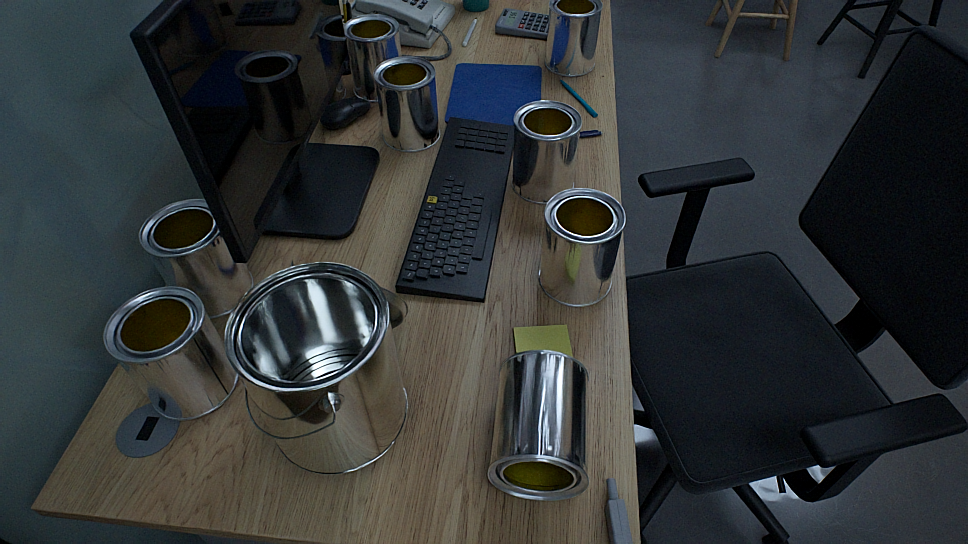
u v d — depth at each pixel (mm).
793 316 1216
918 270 999
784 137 2386
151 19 600
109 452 749
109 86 852
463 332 867
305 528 686
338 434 660
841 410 1079
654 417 1086
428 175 1102
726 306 1230
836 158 1146
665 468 1391
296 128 947
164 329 795
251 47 785
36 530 784
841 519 1404
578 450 650
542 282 914
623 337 859
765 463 1022
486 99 1259
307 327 773
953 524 1395
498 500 706
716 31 2964
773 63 2760
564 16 1232
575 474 655
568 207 893
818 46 2860
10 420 731
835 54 2810
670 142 2370
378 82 1061
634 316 1219
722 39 2749
